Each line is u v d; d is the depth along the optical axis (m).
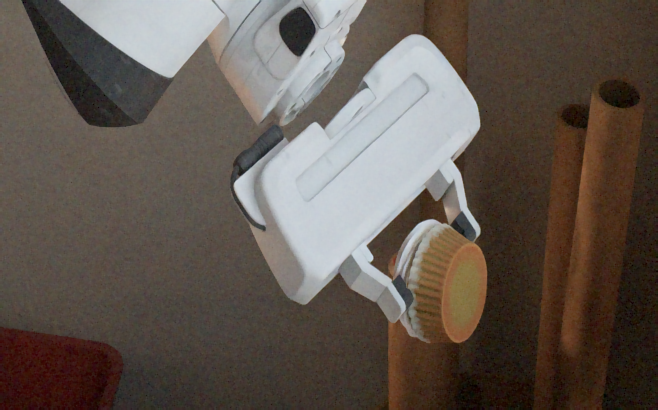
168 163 2.352
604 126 1.774
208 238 2.373
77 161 2.379
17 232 2.431
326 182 1.375
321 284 1.350
